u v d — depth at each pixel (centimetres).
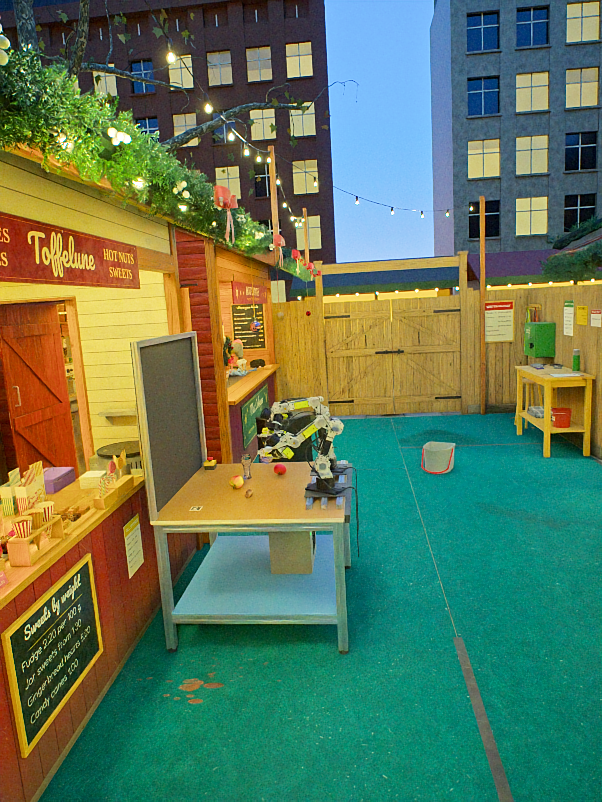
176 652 309.6
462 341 865.4
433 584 367.1
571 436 693.3
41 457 511.5
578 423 669.5
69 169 142.5
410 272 1352.5
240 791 217.5
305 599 311.8
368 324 876.8
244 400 652.3
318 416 315.3
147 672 293.6
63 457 547.5
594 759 222.1
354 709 258.2
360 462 655.2
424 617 329.7
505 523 457.3
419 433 778.5
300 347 891.0
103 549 281.4
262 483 348.6
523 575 371.5
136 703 270.5
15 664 205.0
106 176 164.1
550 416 687.7
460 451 676.6
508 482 555.8
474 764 223.6
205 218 237.2
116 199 313.3
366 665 289.2
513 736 236.6
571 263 405.3
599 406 608.4
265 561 361.3
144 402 287.1
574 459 617.8
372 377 890.5
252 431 686.5
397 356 881.0
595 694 258.1
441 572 382.4
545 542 418.3
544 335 736.2
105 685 277.1
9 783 200.2
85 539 263.6
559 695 259.0
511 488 538.3
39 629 221.2
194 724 254.5
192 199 205.5
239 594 321.4
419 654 295.6
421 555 409.5
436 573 381.5
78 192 269.7
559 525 447.0
